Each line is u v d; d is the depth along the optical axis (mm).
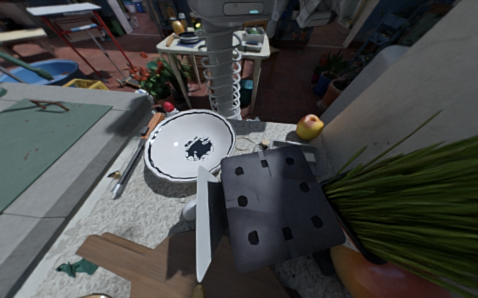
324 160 314
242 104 1665
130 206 243
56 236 340
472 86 131
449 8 1650
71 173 359
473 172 70
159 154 265
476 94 128
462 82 138
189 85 1923
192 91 1835
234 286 163
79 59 2340
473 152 91
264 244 71
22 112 486
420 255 85
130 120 508
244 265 66
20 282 289
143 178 276
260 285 164
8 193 318
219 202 166
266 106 1677
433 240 82
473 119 129
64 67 1928
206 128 336
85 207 394
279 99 1773
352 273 149
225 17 373
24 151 388
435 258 80
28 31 2169
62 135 427
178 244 186
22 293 289
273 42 3087
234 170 92
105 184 448
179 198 252
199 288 159
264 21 1582
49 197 321
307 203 81
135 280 164
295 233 73
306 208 80
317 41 3284
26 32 2137
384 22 1333
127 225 226
